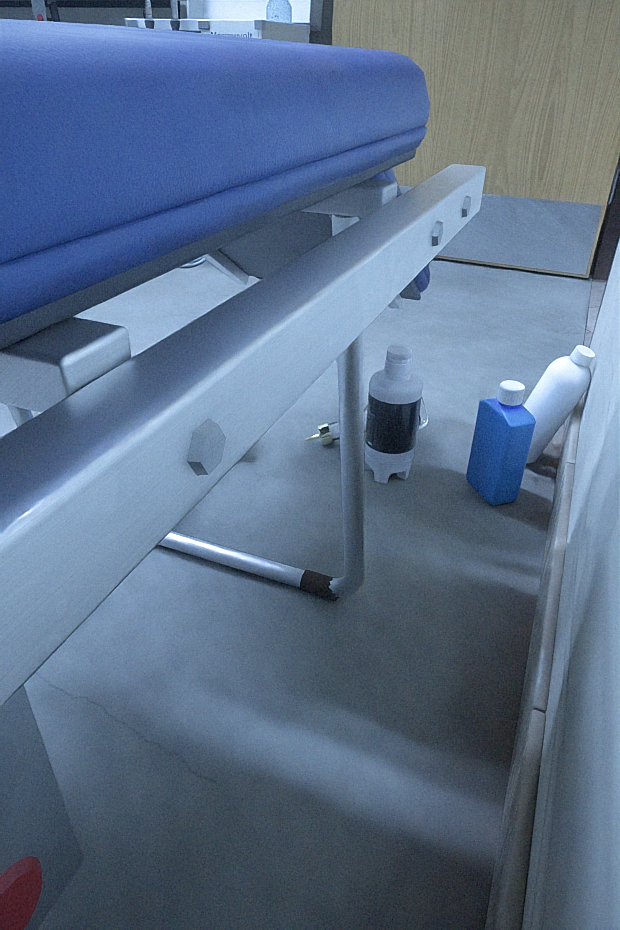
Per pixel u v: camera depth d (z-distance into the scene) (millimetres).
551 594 626
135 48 164
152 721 611
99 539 121
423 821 537
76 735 597
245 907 480
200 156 171
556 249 1852
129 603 741
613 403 570
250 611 734
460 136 1812
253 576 783
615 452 480
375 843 521
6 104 119
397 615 734
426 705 633
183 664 669
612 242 1826
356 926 471
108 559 125
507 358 1370
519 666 676
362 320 250
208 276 1820
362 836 526
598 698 323
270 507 903
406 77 340
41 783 139
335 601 751
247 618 725
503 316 1592
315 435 1041
